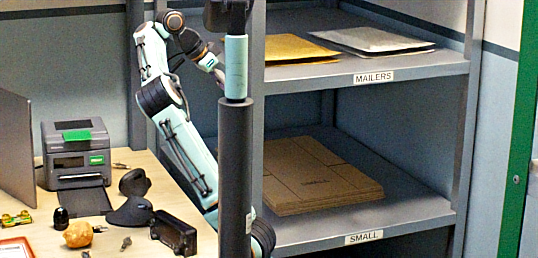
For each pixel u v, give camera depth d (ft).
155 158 7.448
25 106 6.127
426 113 6.798
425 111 6.810
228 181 3.882
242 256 3.979
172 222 5.668
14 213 6.234
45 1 7.208
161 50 4.966
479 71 5.994
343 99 8.211
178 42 5.204
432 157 6.754
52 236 5.857
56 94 7.432
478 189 6.168
